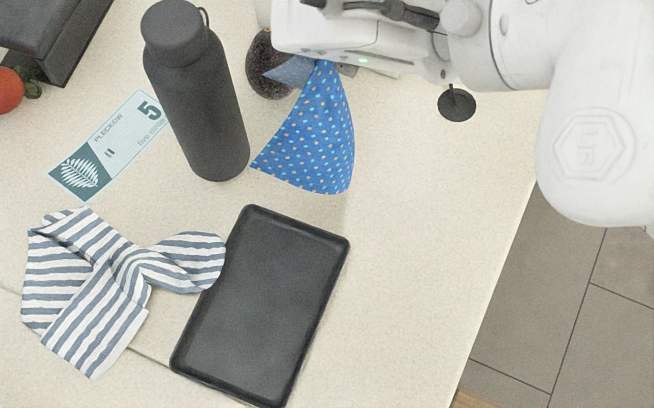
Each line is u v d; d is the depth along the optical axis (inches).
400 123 31.89
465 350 27.88
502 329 64.22
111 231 29.46
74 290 28.73
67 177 30.55
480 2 15.10
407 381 27.41
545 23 14.09
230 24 34.05
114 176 30.84
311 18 15.26
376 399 27.15
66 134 31.73
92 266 28.99
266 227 29.77
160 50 21.99
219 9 34.40
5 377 27.53
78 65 33.16
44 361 27.77
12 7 30.38
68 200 30.46
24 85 31.60
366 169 30.99
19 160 31.22
